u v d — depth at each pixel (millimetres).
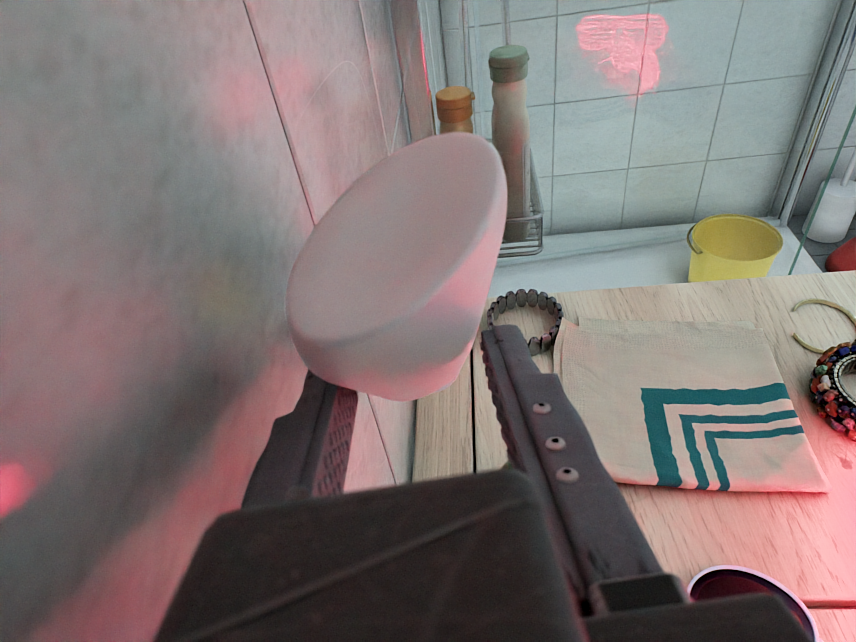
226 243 147
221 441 137
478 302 136
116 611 97
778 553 338
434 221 100
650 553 79
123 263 105
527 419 114
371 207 101
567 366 461
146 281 111
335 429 133
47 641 82
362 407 284
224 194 148
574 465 99
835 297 482
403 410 406
